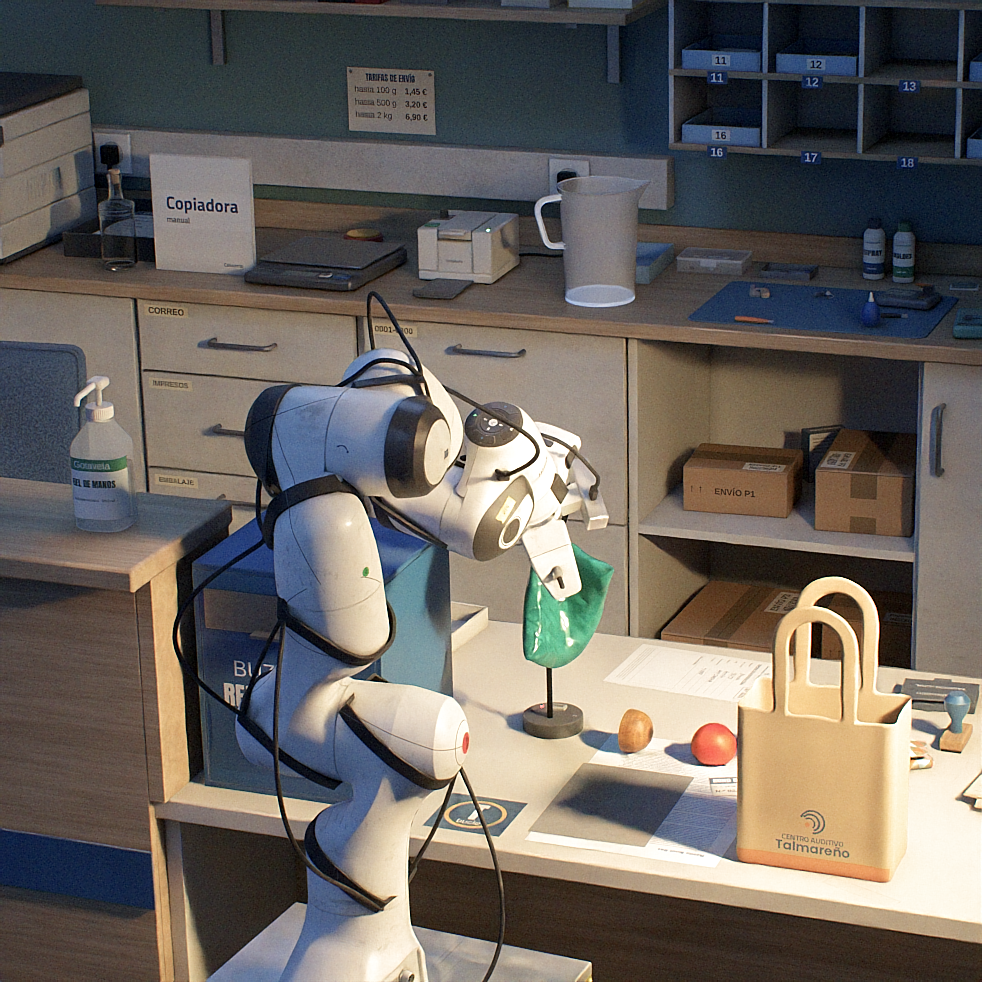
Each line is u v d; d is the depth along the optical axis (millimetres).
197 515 3445
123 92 5792
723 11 5257
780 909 3162
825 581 3181
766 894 3163
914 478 5006
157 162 5357
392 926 2976
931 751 3516
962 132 4956
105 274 5397
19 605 3405
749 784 3190
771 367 5440
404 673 3387
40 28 5818
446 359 5149
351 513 2781
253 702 2931
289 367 5276
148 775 3413
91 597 3363
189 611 3429
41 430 4644
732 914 3582
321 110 5639
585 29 5381
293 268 5293
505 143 5515
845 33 5185
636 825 3325
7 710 3461
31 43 5837
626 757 3517
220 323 5301
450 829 3327
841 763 3139
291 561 2785
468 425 3177
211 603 3371
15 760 3481
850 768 3137
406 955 2987
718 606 5360
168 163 5349
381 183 5585
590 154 5417
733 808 3366
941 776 3443
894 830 3155
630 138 5416
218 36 5654
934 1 4896
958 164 4960
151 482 5468
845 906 3131
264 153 5660
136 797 3430
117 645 3370
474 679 3777
